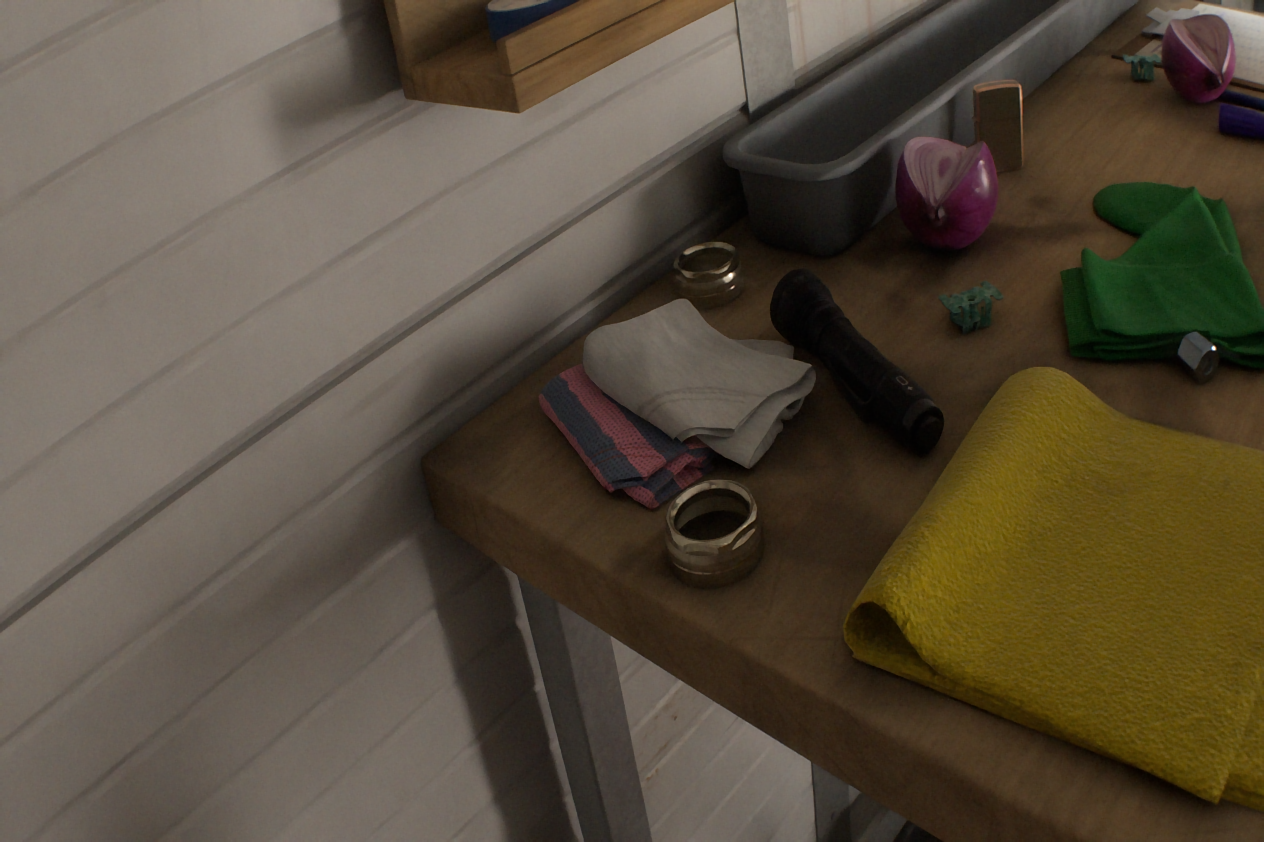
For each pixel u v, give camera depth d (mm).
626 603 507
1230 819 324
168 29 464
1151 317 549
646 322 606
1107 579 421
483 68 496
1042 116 836
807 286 605
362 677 634
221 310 519
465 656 692
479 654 702
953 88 742
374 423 603
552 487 570
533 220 656
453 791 709
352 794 645
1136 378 533
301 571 587
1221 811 328
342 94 542
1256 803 322
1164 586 409
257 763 590
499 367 663
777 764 1018
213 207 503
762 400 548
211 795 571
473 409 653
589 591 530
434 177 596
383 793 664
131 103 459
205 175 496
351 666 626
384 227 580
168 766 545
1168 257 612
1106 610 407
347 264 568
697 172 754
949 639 410
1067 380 511
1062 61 909
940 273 663
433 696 680
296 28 513
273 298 540
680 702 876
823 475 529
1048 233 677
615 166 696
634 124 700
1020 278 638
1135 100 833
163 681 534
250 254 524
